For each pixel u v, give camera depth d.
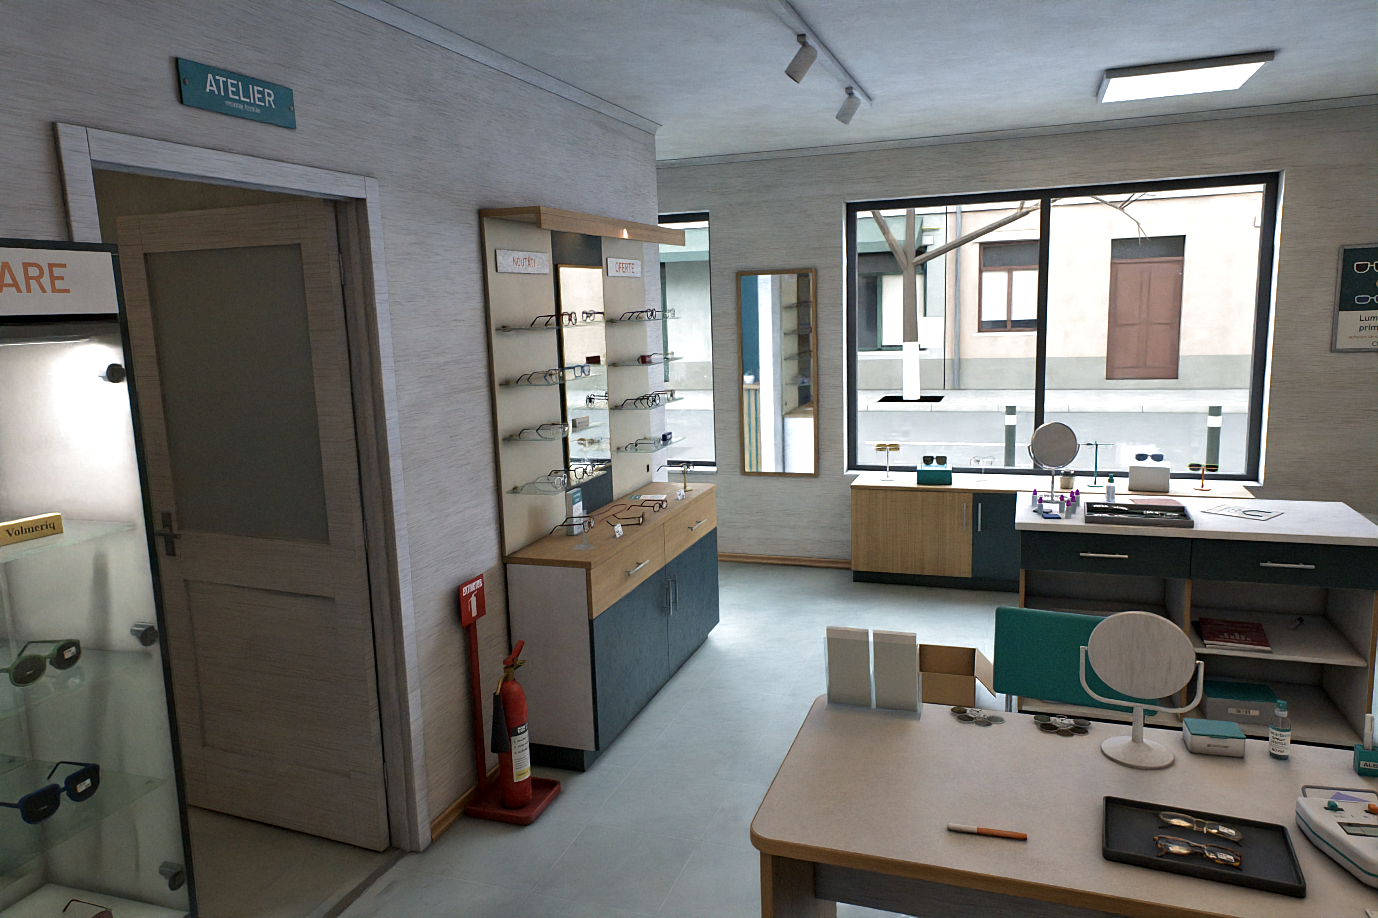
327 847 3.204
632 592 3.874
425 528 3.146
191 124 2.252
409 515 3.064
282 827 3.339
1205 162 5.218
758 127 5.097
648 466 4.927
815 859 1.785
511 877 2.996
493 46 3.355
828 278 5.970
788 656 4.740
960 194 5.748
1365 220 5.032
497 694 3.283
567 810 3.375
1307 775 1.996
